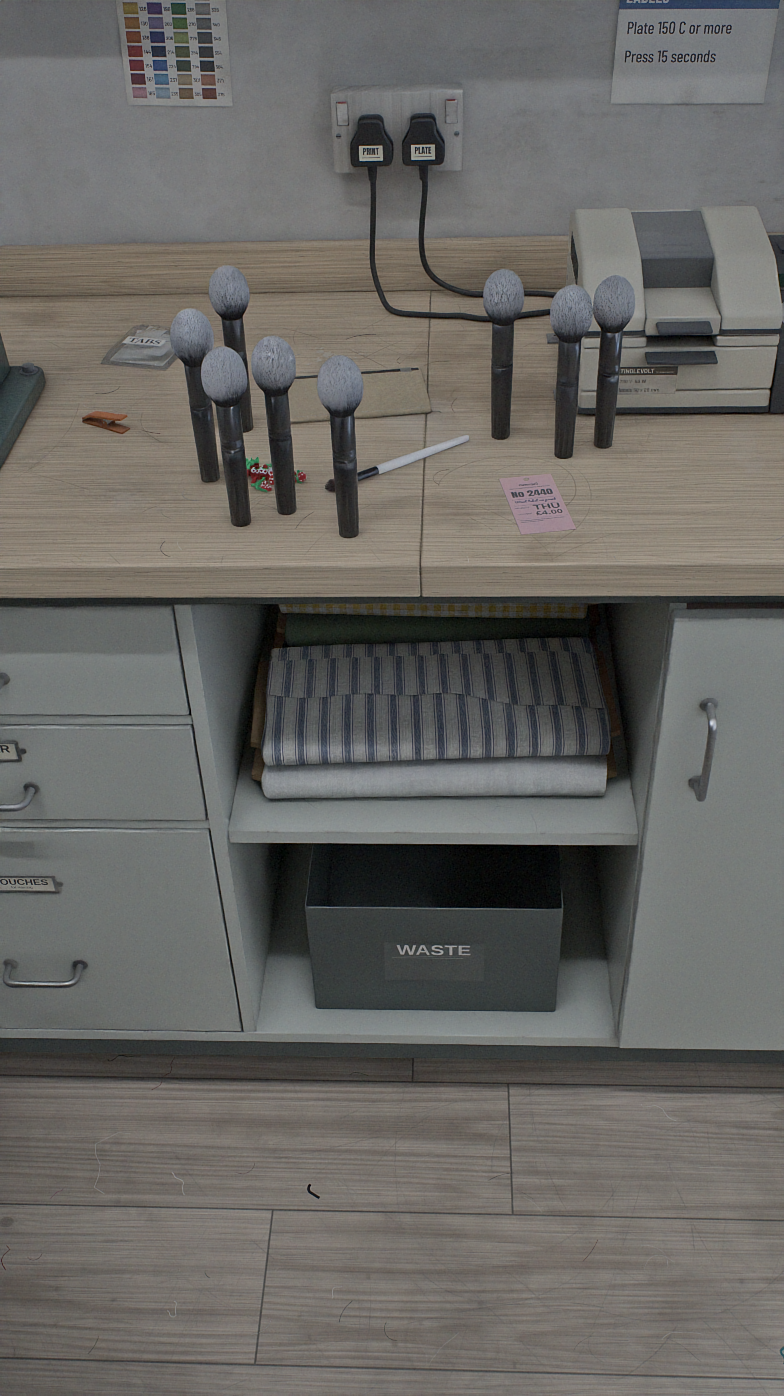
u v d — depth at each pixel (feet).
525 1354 4.796
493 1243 5.127
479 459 4.207
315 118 4.942
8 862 4.766
